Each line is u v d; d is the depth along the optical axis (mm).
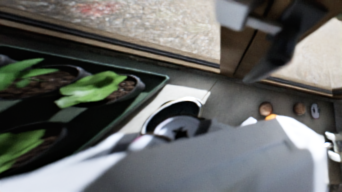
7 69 150
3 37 225
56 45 248
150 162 56
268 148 75
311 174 57
